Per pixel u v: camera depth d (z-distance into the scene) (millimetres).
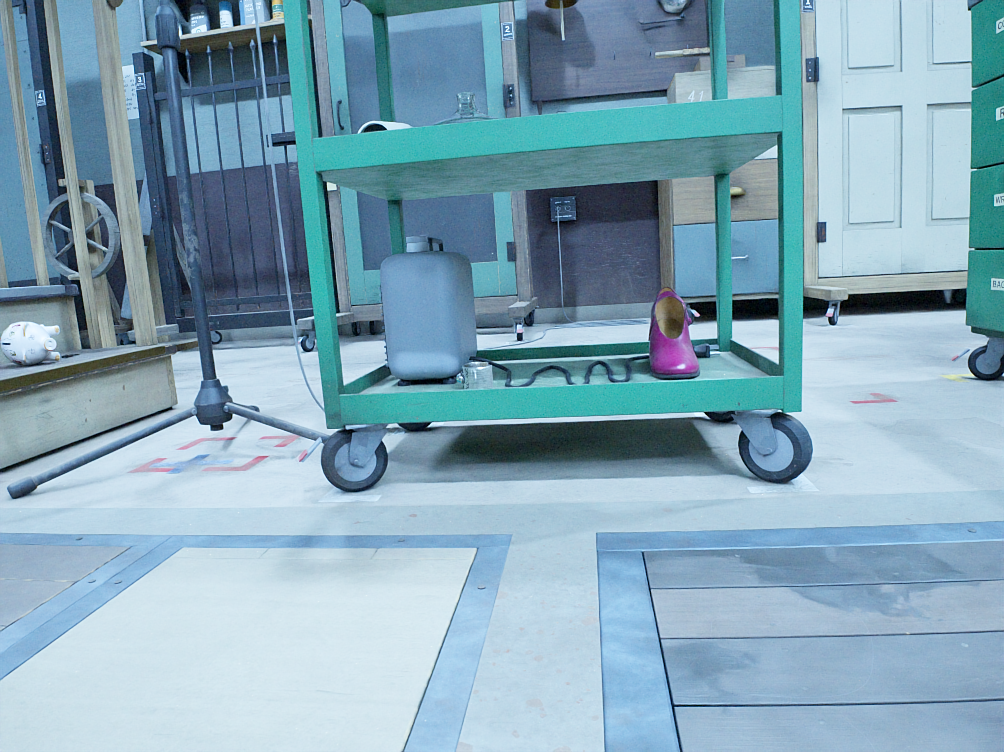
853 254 2833
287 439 1336
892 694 451
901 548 672
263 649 570
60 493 1060
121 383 1548
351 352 2809
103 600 676
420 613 618
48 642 595
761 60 3194
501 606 620
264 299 3227
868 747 403
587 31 3254
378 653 555
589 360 1261
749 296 2928
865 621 545
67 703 501
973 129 1372
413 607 630
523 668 520
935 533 699
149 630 611
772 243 2858
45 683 528
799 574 637
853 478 889
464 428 1332
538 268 3515
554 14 3259
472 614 610
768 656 510
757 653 516
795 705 453
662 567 676
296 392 1896
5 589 710
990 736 399
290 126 3551
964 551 651
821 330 2493
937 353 1819
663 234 3183
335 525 854
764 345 2198
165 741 454
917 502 788
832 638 526
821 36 2690
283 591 678
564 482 963
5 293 1508
